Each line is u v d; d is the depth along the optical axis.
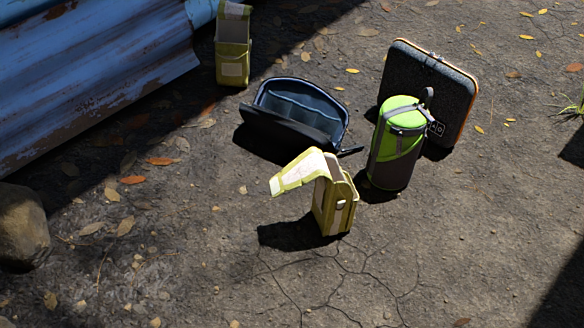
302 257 1.114
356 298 1.062
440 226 1.174
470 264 1.118
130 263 1.091
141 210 1.172
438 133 1.286
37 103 1.174
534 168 1.286
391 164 1.160
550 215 1.200
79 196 1.189
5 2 1.060
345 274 1.093
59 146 1.275
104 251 1.101
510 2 1.710
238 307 1.041
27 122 1.175
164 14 1.317
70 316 1.018
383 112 1.105
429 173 1.265
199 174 1.238
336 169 1.106
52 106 1.198
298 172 1.037
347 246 1.134
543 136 1.352
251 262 1.103
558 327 1.039
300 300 1.055
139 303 1.034
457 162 1.289
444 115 1.246
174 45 1.355
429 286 1.084
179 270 1.086
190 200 1.193
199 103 1.381
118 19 1.224
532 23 1.645
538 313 1.056
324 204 1.090
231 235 1.141
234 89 1.417
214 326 1.016
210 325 1.017
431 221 1.181
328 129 1.295
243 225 1.157
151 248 1.108
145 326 1.011
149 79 1.349
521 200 1.226
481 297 1.073
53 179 1.215
